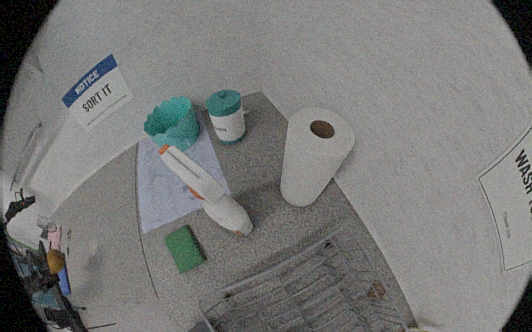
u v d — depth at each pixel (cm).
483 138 7.2
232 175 45.2
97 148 39.1
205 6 27.1
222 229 37.5
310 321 26.2
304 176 27.0
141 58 29.6
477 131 7.9
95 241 29.3
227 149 49.7
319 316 26.8
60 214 28.6
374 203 34.1
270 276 32.3
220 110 37.8
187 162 15.7
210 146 50.2
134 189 41.3
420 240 22.2
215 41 39.7
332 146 22.1
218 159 47.8
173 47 33.7
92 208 35.2
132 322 61.9
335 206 41.2
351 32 18.9
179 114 52.5
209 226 37.7
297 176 28.3
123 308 67.3
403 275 28.2
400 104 18.9
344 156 22.1
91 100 25.4
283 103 56.2
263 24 39.4
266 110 59.6
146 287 26.8
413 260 24.5
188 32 32.2
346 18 17.5
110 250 29.5
